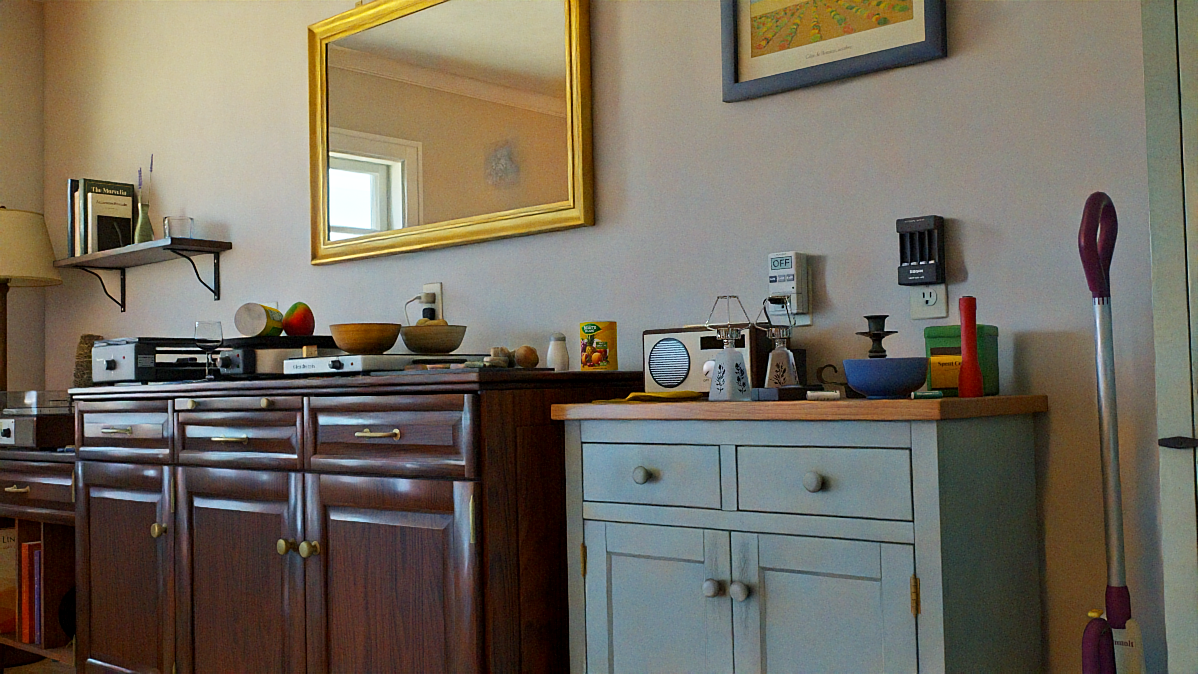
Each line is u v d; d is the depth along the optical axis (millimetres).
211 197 3673
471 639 2083
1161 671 1812
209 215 3680
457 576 2109
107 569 2996
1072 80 1914
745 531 1892
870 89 2157
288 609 2472
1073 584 1902
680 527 1969
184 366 3041
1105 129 1878
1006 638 1805
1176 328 1449
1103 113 1881
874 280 2146
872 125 2153
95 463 3043
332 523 2363
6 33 4397
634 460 2036
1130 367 1848
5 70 4389
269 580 2510
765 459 1857
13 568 3735
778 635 1845
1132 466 1844
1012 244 1976
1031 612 1877
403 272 3043
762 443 1861
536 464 2177
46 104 4472
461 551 2103
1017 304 1969
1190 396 1437
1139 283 1841
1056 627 1919
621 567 2061
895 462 1708
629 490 2042
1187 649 1436
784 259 2218
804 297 2220
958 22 2045
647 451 2017
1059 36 1929
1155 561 1820
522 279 2752
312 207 3253
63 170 4368
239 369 2662
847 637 1764
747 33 2322
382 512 2269
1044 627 1932
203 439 2696
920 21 2076
